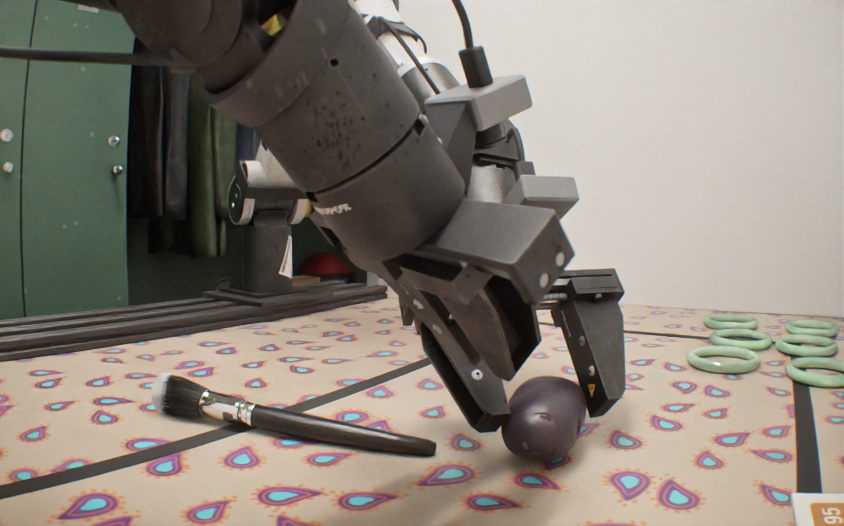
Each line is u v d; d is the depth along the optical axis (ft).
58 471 0.856
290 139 0.662
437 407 1.319
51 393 1.263
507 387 1.459
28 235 3.881
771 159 2.200
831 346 1.434
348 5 0.653
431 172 0.713
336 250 9.202
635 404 1.256
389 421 1.229
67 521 0.697
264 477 0.933
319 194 0.713
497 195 1.257
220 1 0.550
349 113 0.645
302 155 0.673
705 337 1.879
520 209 0.658
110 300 4.482
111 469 0.898
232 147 5.346
